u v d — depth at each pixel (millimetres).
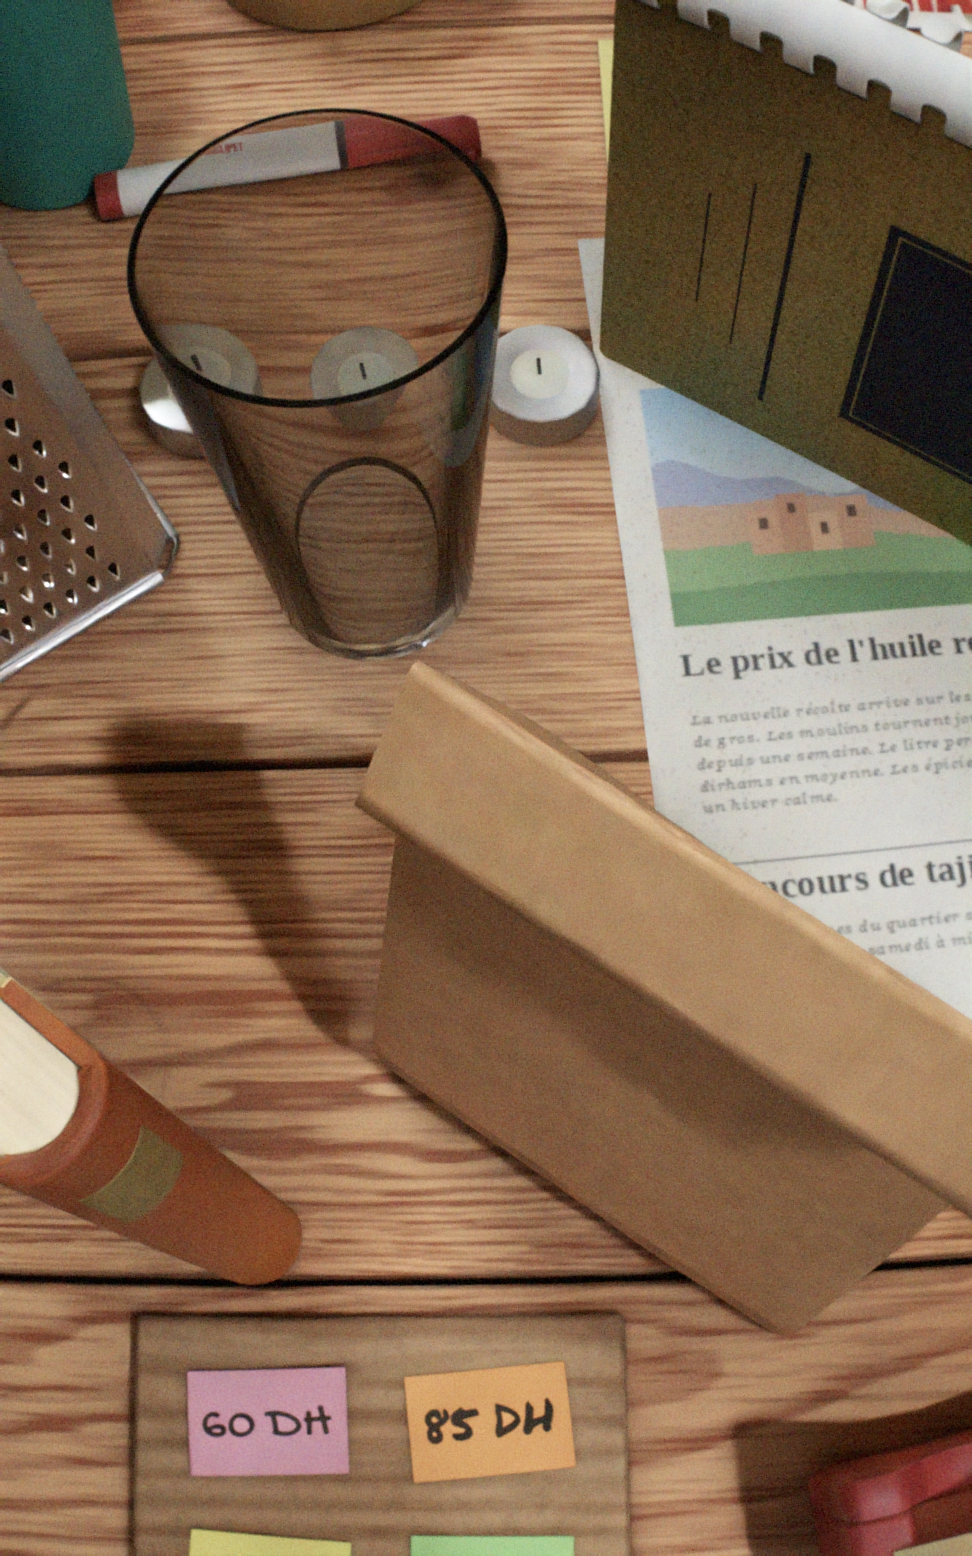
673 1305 435
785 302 465
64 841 487
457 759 279
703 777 489
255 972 472
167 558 520
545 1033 350
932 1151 262
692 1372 428
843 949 258
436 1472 411
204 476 531
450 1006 371
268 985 470
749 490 523
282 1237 411
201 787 492
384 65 594
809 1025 265
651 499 523
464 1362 423
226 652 508
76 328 554
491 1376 420
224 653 508
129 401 542
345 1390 420
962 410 460
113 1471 421
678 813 485
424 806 285
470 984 355
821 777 488
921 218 403
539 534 520
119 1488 419
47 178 552
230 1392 420
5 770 500
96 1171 249
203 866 483
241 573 518
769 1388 426
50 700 504
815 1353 429
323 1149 453
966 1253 438
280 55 598
